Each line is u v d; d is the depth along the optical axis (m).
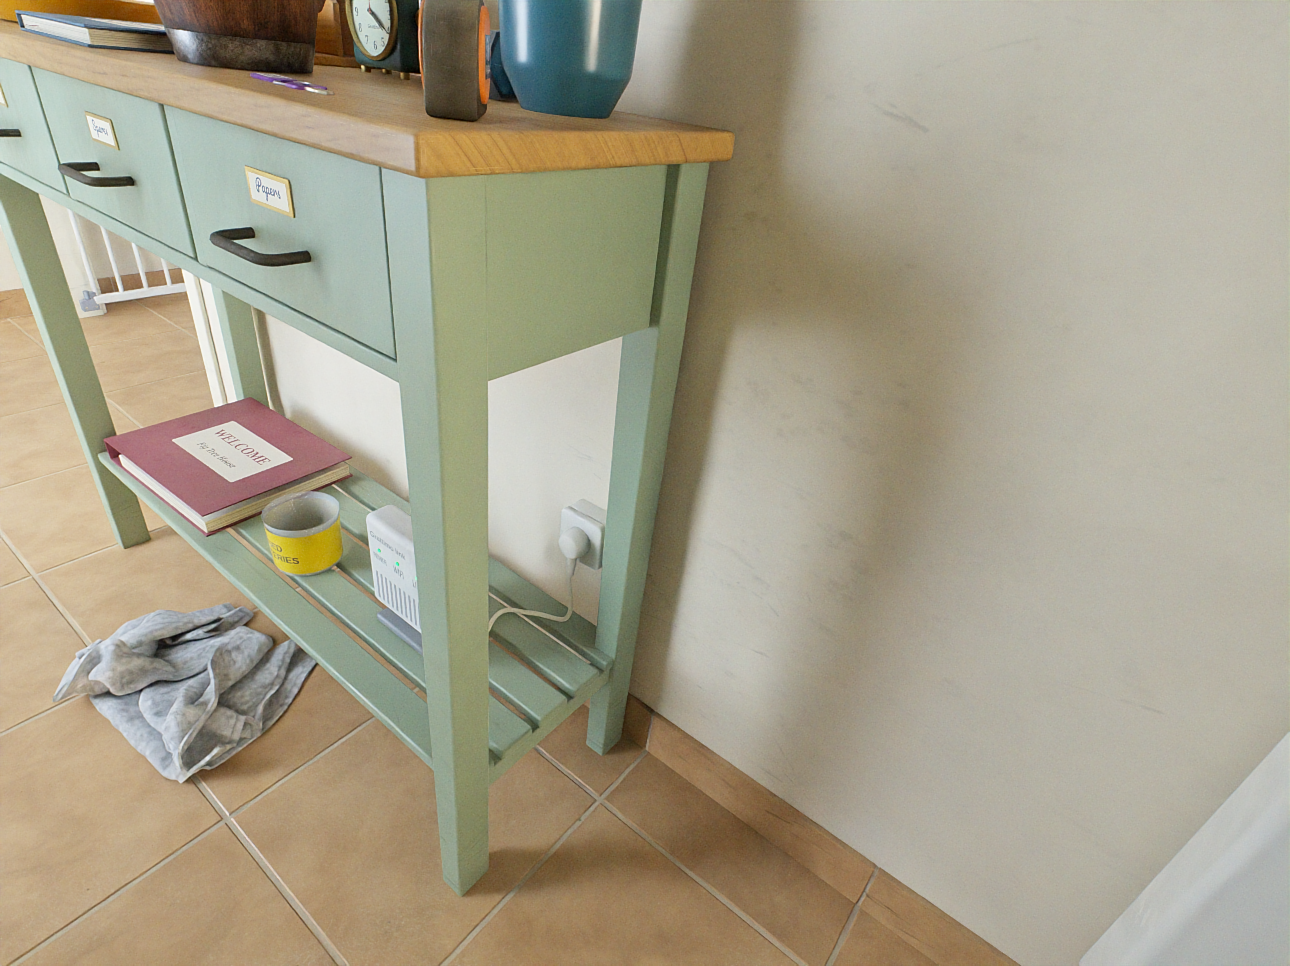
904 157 0.528
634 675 0.977
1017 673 0.623
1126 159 0.449
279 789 0.902
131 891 0.781
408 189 0.408
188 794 0.883
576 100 0.526
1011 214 0.499
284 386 1.333
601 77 0.517
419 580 0.582
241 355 1.284
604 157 0.474
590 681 0.863
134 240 0.707
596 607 0.974
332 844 0.849
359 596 0.938
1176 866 0.549
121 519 1.234
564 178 0.497
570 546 0.862
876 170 0.544
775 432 0.688
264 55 0.580
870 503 0.652
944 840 0.743
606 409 0.821
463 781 0.706
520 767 0.967
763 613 0.785
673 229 0.607
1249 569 0.488
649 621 0.914
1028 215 0.493
